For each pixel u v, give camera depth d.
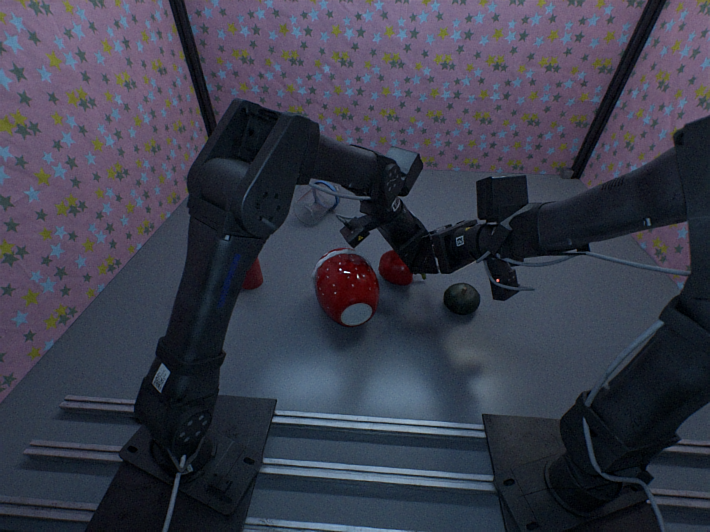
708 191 0.213
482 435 0.491
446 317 0.686
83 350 0.617
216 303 0.343
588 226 0.329
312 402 0.548
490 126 1.088
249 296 0.724
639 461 0.348
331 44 0.968
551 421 0.502
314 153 0.360
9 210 0.539
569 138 1.097
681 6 0.792
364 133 1.131
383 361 0.607
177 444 0.366
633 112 0.925
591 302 0.722
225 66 1.024
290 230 0.910
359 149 0.452
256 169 0.299
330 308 0.600
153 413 0.363
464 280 0.769
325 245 0.862
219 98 1.087
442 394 0.561
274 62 1.008
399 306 0.707
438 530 0.424
